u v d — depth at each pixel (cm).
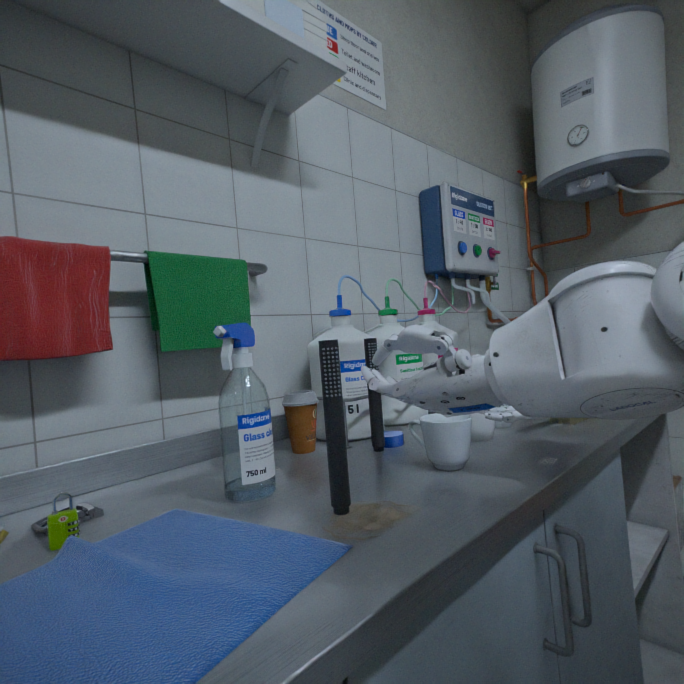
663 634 134.6
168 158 87.5
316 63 90.7
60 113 75.0
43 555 51.4
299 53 87.3
